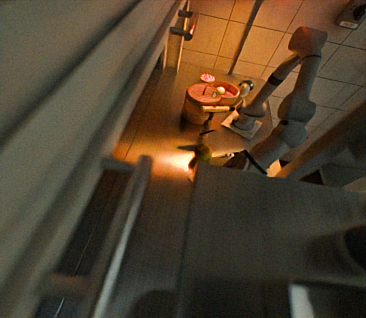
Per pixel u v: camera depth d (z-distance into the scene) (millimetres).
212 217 297
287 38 1089
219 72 1254
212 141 890
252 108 858
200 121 919
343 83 1254
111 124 274
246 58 1208
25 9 134
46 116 165
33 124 154
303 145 1770
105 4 225
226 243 278
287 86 1323
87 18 198
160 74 1216
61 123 180
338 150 285
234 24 1068
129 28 295
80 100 203
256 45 1140
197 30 1117
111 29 265
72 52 193
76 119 204
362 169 1935
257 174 358
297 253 284
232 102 1046
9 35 124
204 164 354
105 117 279
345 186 1656
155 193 701
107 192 674
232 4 997
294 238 296
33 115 154
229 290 245
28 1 136
